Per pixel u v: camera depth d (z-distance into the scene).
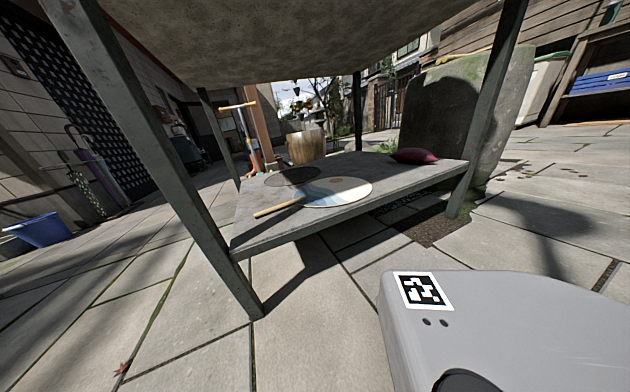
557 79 1.546
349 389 0.238
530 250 0.385
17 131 1.007
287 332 0.329
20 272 0.775
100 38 0.129
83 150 1.269
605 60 1.369
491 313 0.174
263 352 0.303
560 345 0.140
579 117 1.583
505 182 0.709
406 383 0.160
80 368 0.323
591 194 0.523
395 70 9.059
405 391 0.164
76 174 1.161
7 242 0.964
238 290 0.302
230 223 0.849
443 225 0.531
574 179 0.624
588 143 0.941
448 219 0.553
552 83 1.504
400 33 0.456
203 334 0.352
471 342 0.156
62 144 1.245
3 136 0.927
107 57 0.134
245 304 0.325
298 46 0.429
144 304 0.457
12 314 0.506
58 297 0.548
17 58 1.104
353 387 0.239
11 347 0.394
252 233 0.306
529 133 1.425
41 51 1.305
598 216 0.432
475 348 0.151
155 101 3.003
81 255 0.827
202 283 0.496
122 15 0.228
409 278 0.235
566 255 0.354
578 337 0.141
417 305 0.199
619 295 0.268
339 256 0.501
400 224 0.579
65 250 0.933
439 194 0.725
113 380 0.296
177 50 0.337
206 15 0.264
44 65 1.300
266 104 5.868
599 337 0.138
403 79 9.163
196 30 0.293
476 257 0.400
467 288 0.204
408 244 0.494
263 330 0.340
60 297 0.546
